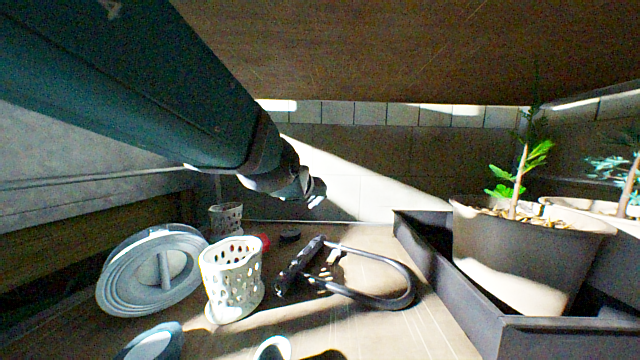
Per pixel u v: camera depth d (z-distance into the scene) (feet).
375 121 2.357
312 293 1.119
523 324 0.655
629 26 0.788
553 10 0.714
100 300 0.797
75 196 1.291
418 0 0.685
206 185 2.497
